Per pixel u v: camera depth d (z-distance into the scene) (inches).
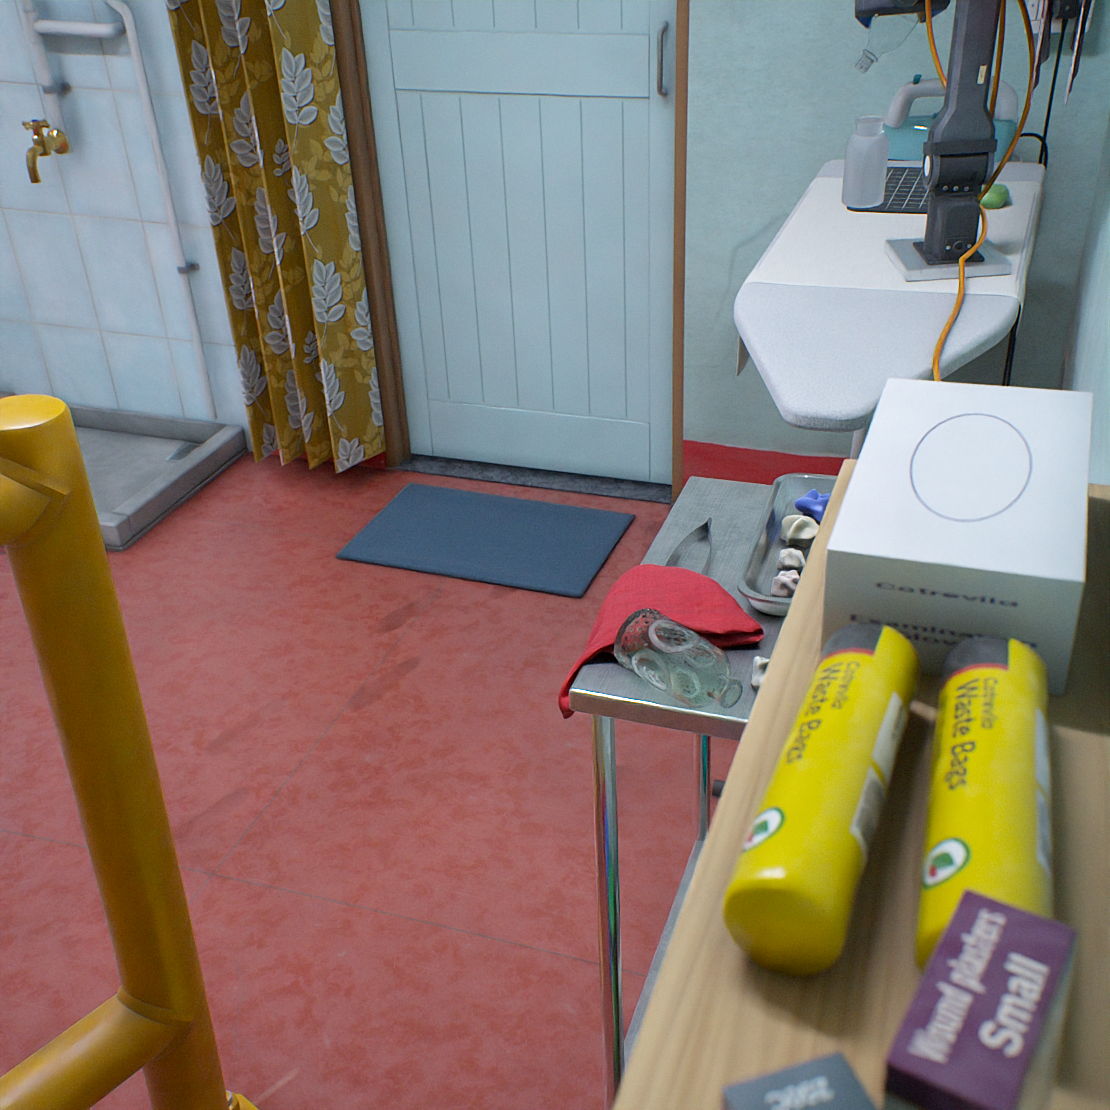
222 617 113.72
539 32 113.77
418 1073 73.28
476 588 115.92
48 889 86.92
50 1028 77.52
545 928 81.57
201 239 131.15
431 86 119.04
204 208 129.34
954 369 67.57
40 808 93.71
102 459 140.46
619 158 116.48
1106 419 43.42
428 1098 71.94
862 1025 20.39
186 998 58.66
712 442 122.94
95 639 49.54
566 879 85.00
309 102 114.49
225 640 110.63
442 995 77.63
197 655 108.92
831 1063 15.39
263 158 115.60
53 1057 56.05
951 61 73.38
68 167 132.34
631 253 120.22
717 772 93.31
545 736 97.58
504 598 114.30
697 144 110.41
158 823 54.59
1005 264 75.75
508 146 119.37
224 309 134.22
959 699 24.43
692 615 51.86
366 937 81.69
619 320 123.73
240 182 118.03
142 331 139.00
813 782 22.28
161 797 54.71
